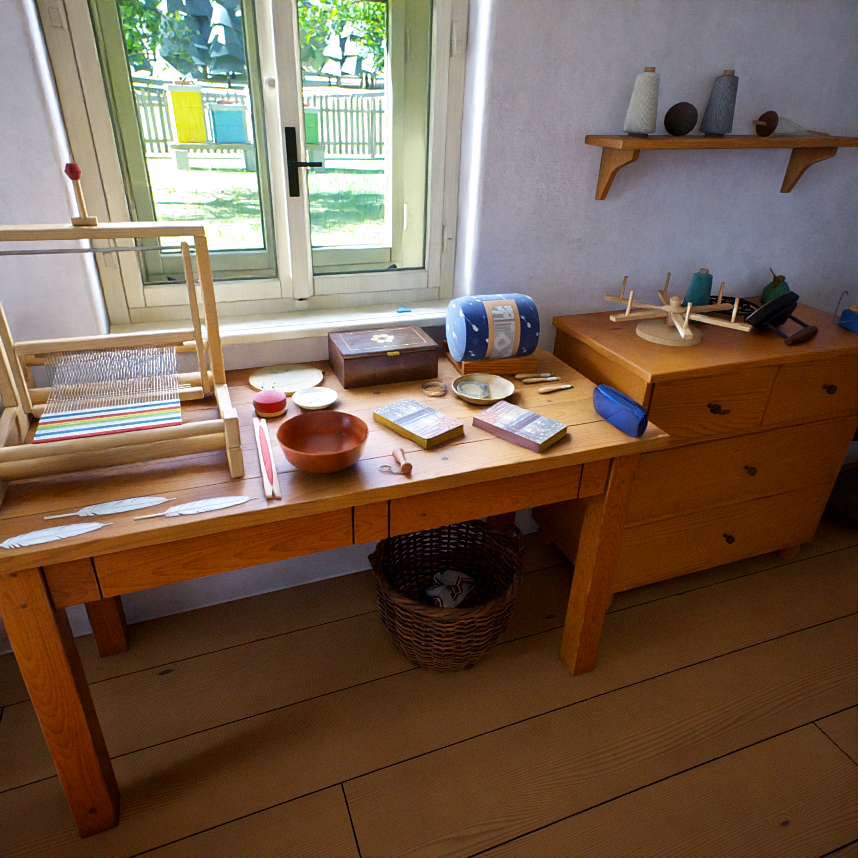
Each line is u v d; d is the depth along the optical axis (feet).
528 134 5.187
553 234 5.683
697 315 5.455
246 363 5.193
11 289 4.372
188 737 4.931
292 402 4.673
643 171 5.727
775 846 4.394
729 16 5.366
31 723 5.011
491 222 5.414
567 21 4.903
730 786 4.747
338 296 5.587
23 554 3.121
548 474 4.375
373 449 4.107
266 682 5.391
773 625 6.192
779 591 6.621
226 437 3.638
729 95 5.273
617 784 4.717
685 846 4.362
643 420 4.263
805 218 6.673
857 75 6.099
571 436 4.356
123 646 5.594
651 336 5.505
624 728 5.127
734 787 4.742
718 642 5.970
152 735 4.939
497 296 5.198
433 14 4.888
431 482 3.841
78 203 3.709
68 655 3.639
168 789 4.577
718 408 5.269
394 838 4.327
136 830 4.333
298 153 4.871
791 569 6.938
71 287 4.493
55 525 3.312
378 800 4.546
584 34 4.993
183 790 4.573
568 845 4.332
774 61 5.710
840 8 5.712
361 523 3.976
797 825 4.525
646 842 4.372
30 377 4.443
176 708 5.151
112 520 3.363
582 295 6.095
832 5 5.670
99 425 3.517
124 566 3.512
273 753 4.834
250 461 3.926
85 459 3.622
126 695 5.247
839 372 5.777
